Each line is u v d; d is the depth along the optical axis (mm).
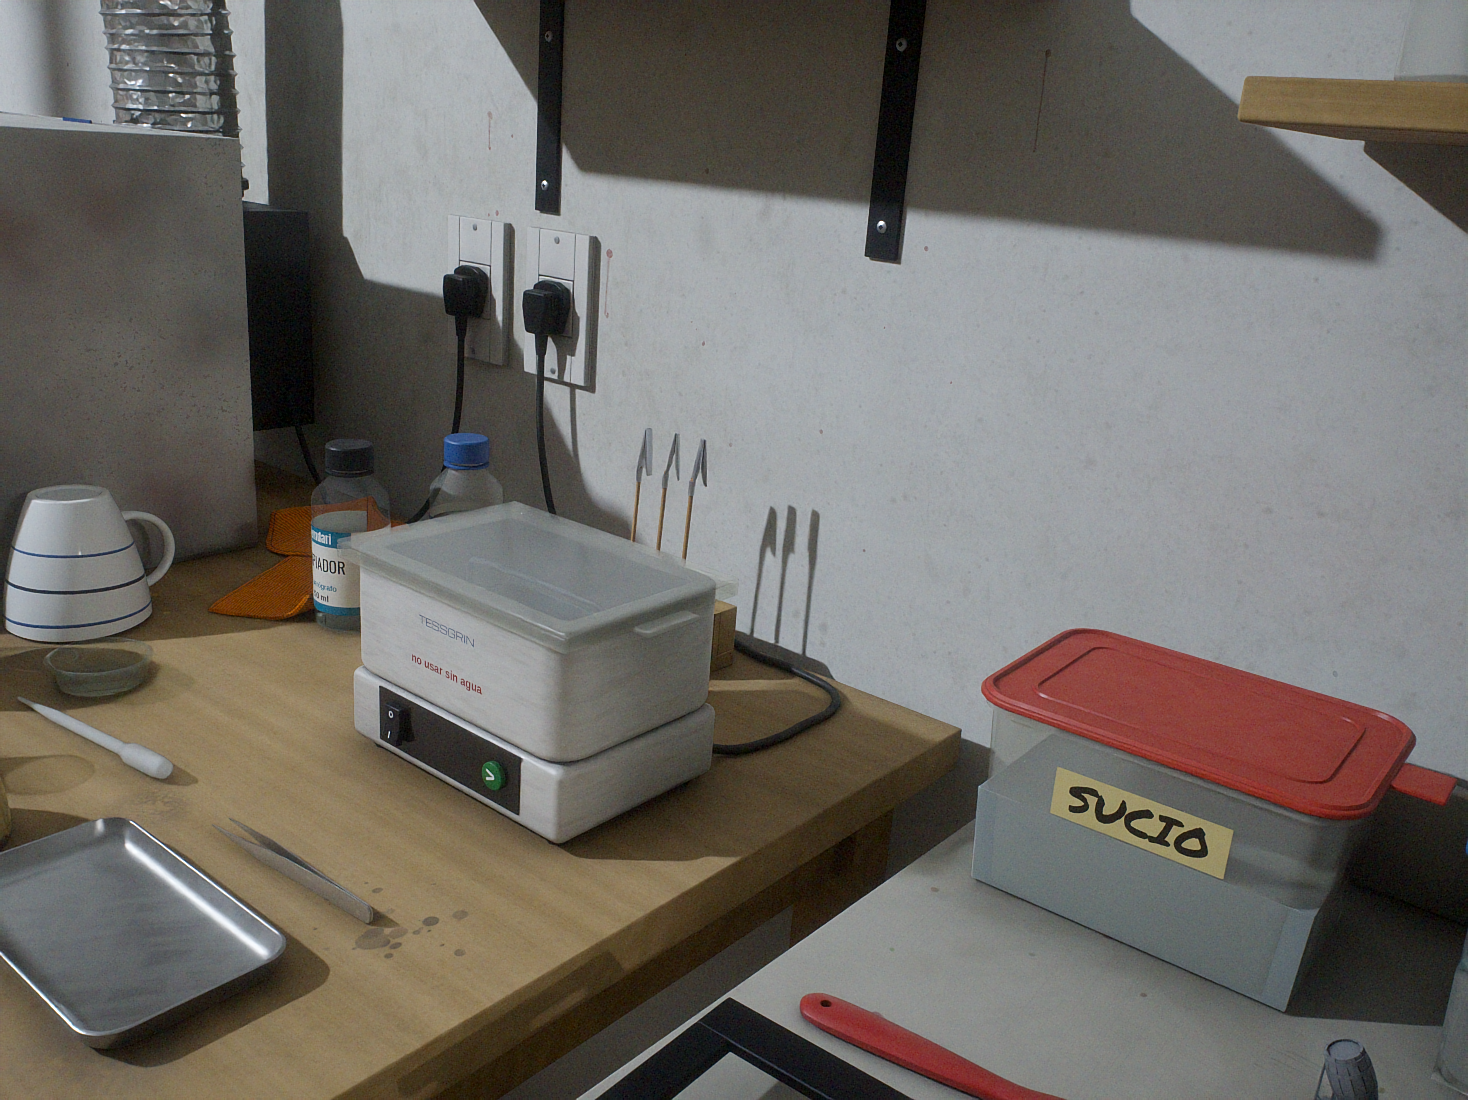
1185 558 748
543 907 621
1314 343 679
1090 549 785
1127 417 753
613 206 979
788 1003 566
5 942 562
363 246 1188
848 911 637
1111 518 772
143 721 772
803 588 935
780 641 960
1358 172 650
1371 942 645
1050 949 619
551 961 581
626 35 937
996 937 625
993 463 816
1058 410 780
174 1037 516
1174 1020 575
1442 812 661
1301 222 672
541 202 1022
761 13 859
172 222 958
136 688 813
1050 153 751
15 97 1573
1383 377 662
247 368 1036
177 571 1017
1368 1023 583
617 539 1050
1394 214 643
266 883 622
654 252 962
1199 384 722
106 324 940
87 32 1430
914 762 806
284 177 1246
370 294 1196
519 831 685
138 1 1082
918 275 823
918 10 781
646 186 954
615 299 997
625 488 1032
